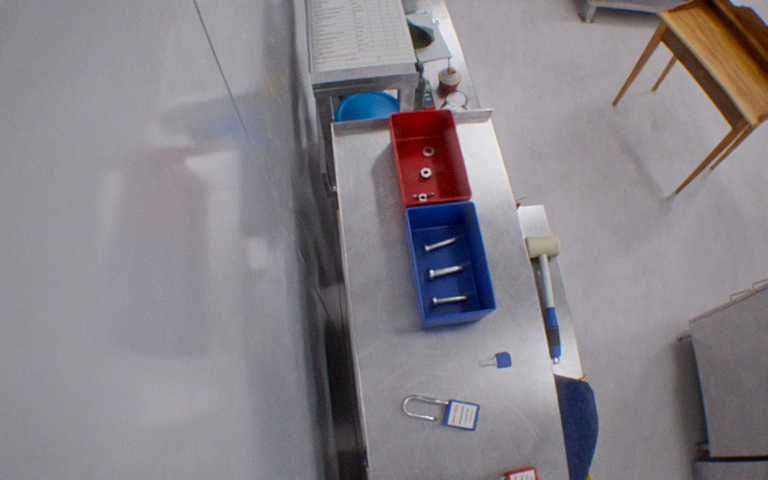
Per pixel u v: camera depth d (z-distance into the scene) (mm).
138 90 204
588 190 2220
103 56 166
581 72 2521
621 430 1780
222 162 358
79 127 148
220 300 314
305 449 562
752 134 2393
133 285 186
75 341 134
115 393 154
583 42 2623
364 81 838
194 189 284
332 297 1484
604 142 2331
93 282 152
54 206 130
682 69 2577
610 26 2698
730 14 1681
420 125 746
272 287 513
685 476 1666
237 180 404
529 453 589
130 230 189
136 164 200
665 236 2123
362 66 864
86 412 131
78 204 146
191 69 289
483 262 631
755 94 1583
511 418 609
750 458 1304
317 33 902
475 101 1321
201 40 313
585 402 996
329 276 1466
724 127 2403
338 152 768
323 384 888
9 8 97
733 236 2118
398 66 864
